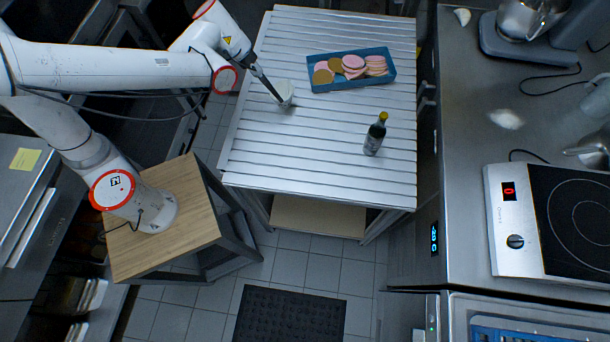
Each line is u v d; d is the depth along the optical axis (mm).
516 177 751
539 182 726
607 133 788
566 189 719
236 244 1010
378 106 975
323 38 1098
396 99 987
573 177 732
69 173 950
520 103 943
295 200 1484
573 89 968
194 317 1473
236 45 717
